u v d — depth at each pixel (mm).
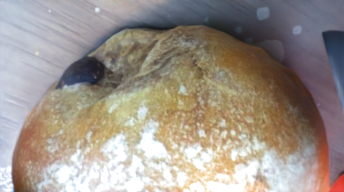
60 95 96
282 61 118
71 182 80
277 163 76
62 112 90
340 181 149
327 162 93
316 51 117
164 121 77
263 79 84
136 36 101
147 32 101
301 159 81
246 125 77
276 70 90
